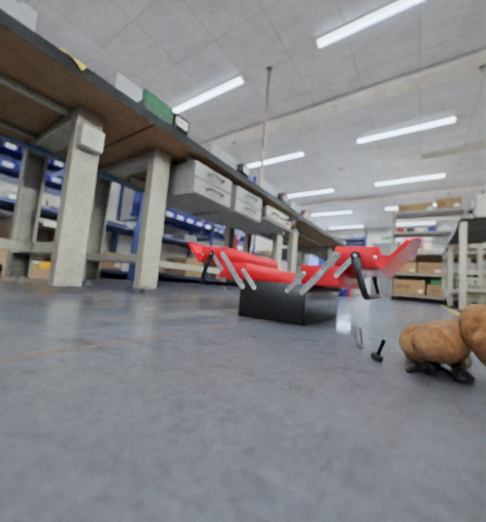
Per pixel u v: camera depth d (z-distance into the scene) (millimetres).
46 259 3110
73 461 134
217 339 437
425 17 2389
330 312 922
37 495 113
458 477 146
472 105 3416
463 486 139
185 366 291
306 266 681
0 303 629
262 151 2989
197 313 741
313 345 452
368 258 605
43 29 2829
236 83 3321
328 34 2600
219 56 2987
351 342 506
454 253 3490
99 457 139
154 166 1331
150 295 1244
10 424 161
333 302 959
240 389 241
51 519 102
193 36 2766
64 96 994
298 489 128
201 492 121
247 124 4227
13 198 2450
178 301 1057
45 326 428
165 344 378
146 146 1330
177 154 1389
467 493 134
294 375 291
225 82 3362
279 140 4617
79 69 877
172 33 2752
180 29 2700
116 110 1054
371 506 121
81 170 1048
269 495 123
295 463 146
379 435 183
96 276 1721
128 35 2817
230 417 190
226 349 378
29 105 1068
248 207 1768
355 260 613
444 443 179
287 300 697
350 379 293
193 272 4389
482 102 3350
